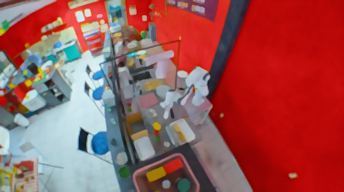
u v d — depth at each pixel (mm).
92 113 2316
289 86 748
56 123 1993
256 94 1160
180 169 574
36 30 2167
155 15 3965
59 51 3395
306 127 619
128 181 809
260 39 900
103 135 1326
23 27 1683
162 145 1120
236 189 1492
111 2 7614
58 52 3362
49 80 1926
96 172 1540
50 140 1694
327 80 398
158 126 1227
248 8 865
